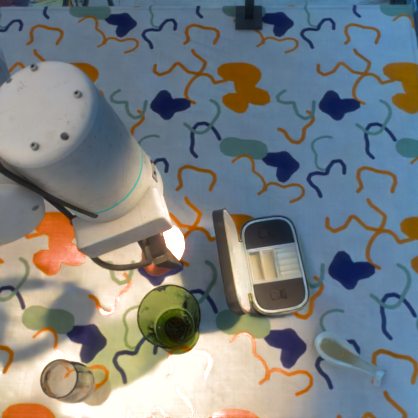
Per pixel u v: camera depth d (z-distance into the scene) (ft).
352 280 3.305
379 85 3.815
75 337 3.241
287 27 4.033
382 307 3.238
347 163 3.599
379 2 7.561
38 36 4.090
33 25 4.131
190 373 3.139
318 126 3.711
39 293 3.350
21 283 3.378
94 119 1.443
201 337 3.213
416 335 3.170
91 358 3.192
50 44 4.058
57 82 1.464
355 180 3.551
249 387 3.098
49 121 1.421
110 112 1.553
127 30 4.079
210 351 3.180
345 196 3.512
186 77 3.901
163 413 3.063
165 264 2.274
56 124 1.414
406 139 3.649
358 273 3.320
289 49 3.958
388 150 3.623
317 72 3.875
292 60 3.921
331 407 3.041
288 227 3.359
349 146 3.645
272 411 3.045
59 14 4.161
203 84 3.874
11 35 4.103
